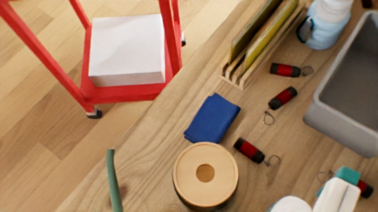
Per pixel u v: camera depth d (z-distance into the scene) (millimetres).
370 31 584
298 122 585
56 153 1514
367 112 581
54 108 1608
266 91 613
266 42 596
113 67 1308
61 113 1595
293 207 390
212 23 1761
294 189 539
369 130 469
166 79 1388
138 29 1376
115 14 1821
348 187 276
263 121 587
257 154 542
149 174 562
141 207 541
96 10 1840
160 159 572
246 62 555
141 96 1380
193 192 442
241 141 553
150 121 602
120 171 567
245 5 696
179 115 603
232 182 444
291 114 592
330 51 640
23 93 1652
